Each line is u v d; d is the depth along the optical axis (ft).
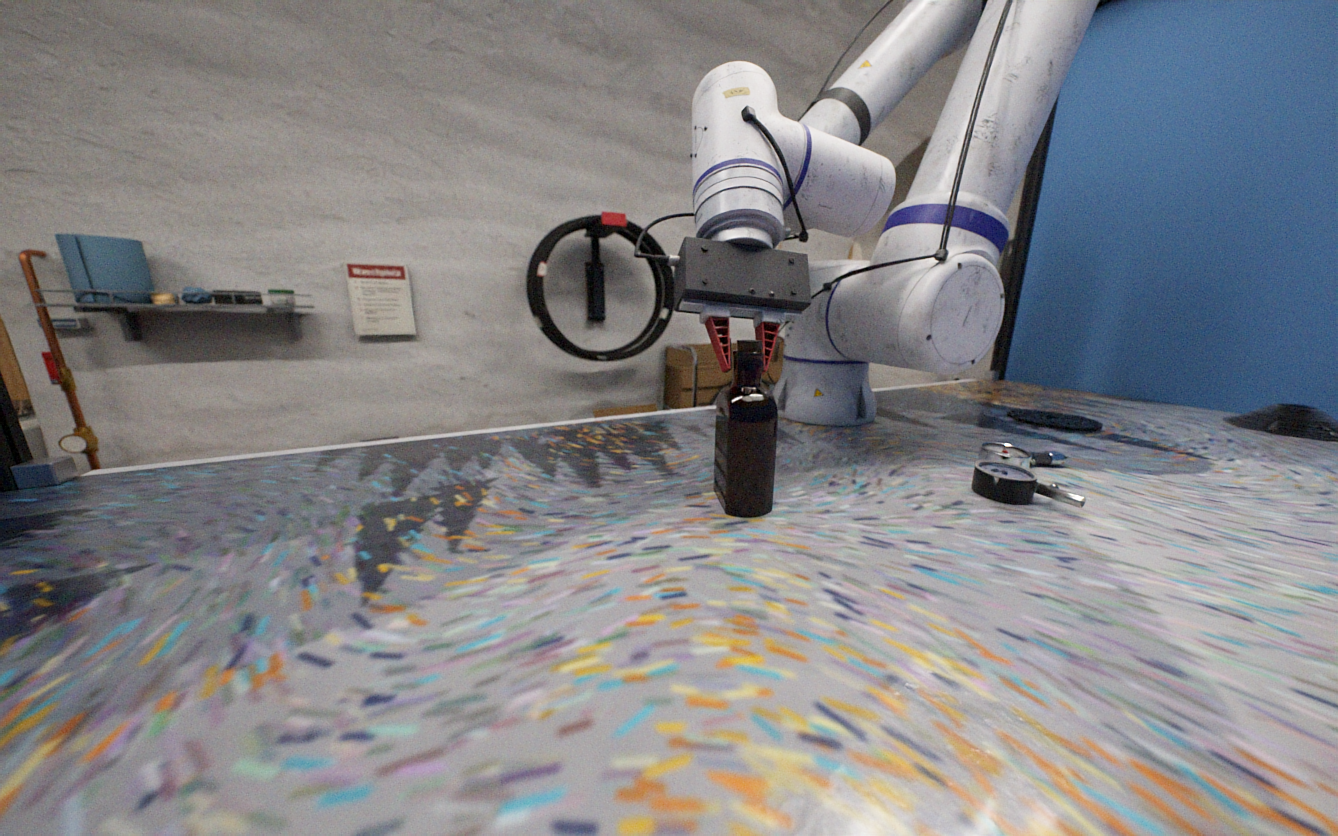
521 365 7.093
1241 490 1.524
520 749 0.611
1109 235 3.174
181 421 5.390
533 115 5.879
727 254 1.302
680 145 6.834
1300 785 0.573
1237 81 2.582
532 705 0.678
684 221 7.663
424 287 6.244
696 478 1.589
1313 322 2.413
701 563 1.060
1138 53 2.956
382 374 6.228
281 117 4.990
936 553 1.112
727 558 1.082
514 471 1.641
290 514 1.289
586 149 6.401
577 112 6.024
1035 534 1.211
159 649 0.782
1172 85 2.824
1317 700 0.699
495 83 5.458
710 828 0.520
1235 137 2.607
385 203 5.771
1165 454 1.904
